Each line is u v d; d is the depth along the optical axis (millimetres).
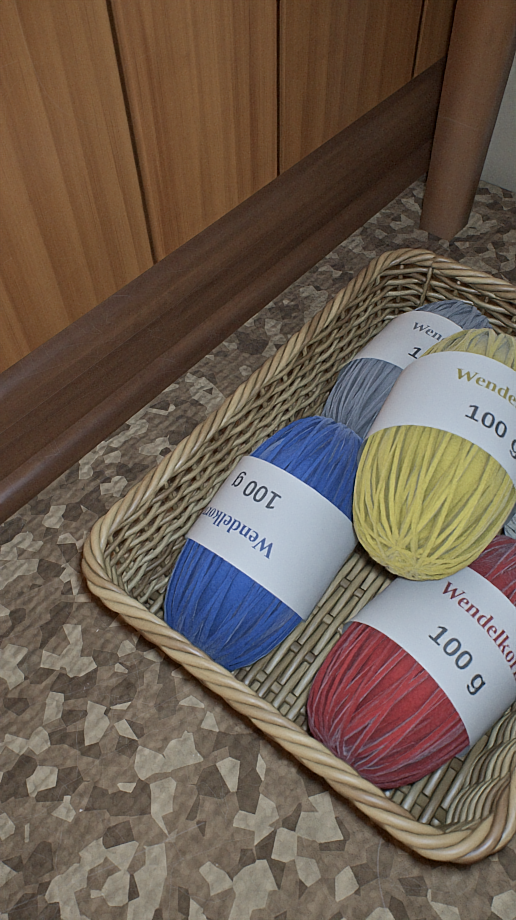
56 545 462
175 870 350
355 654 335
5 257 396
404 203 677
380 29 565
